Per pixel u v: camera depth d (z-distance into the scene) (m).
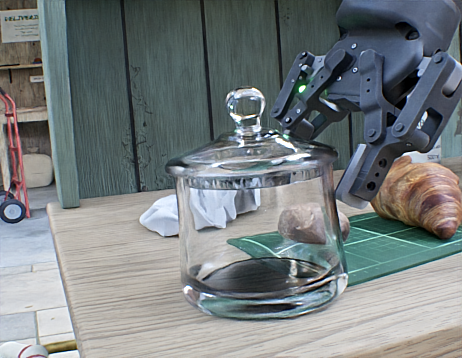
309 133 0.406
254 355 0.282
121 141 0.709
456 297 0.335
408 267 0.390
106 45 0.684
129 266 0.434
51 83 0.570
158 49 0.704
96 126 0.697
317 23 0.761
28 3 5.786
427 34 0.344
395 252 0.421
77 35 0.671
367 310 0.327
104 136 0.702
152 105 0.713
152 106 0.714
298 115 0.395
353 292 0.356
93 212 0.624
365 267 0.393
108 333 0.316
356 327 0.306
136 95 0.705
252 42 0.738
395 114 0.345
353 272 0.385
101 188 0.711
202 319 0.330
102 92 0.692
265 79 0.752
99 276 0.414
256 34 0.738
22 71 5.890
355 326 0.307
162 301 0.361
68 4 0.662
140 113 0.710
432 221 0.445
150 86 0.709
